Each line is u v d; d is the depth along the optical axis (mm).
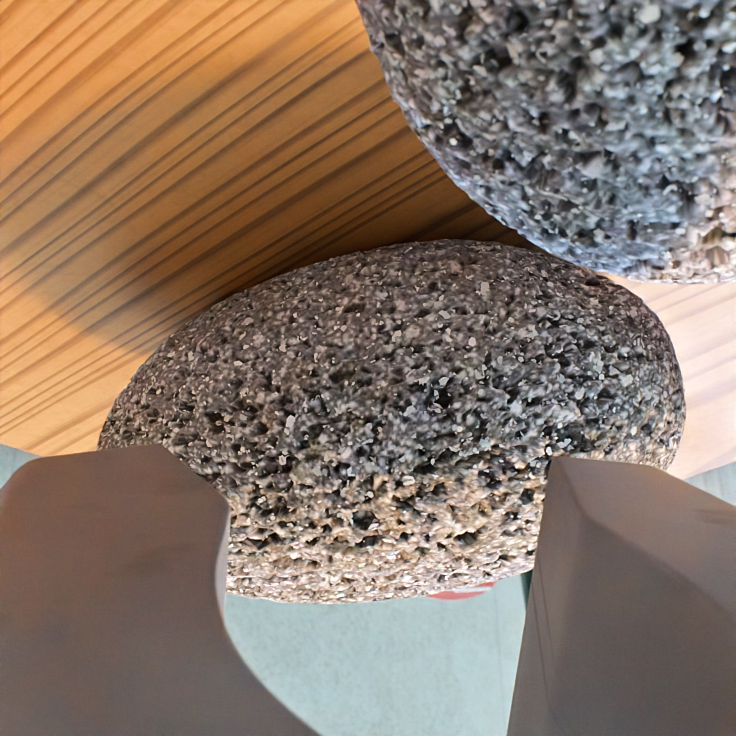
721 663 117
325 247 227
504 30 114
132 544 123
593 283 213
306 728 96
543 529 166
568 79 118
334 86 191
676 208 133
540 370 199
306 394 204
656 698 129
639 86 116
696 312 250
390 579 223
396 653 1210
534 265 208
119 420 224
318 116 197
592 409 201
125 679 100
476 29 115
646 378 205
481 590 817
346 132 201
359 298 206
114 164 206
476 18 114
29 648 103
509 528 209
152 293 239
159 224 220
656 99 117
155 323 248
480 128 128
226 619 1085
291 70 188
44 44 182
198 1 176
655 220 134
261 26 180
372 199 216
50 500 136
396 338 201
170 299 240
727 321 253
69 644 104
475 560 218
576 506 144
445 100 127
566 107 120
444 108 129
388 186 213
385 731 1166
